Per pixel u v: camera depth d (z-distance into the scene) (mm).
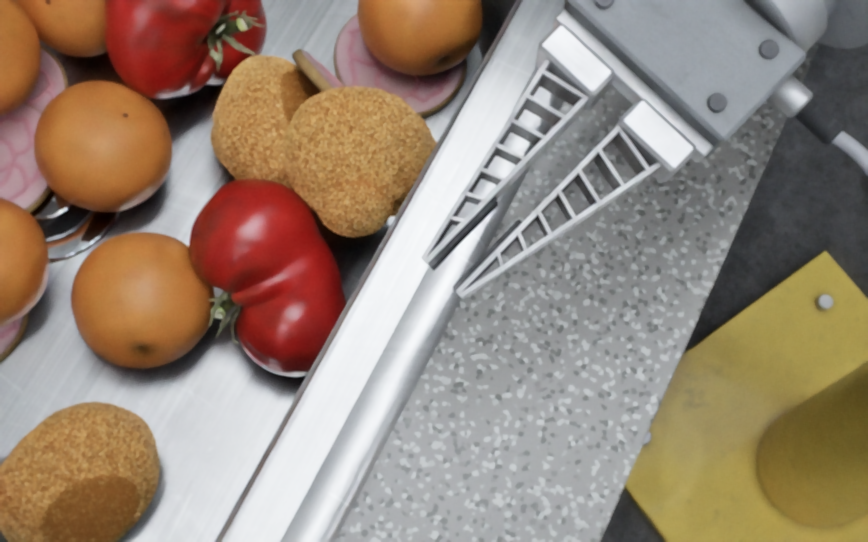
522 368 489
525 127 408
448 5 658
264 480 464
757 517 1384
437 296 493
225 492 631
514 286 501
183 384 648
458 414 481
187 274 607
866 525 1391
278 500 462
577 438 481
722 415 1422
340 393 478
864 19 403
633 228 514
